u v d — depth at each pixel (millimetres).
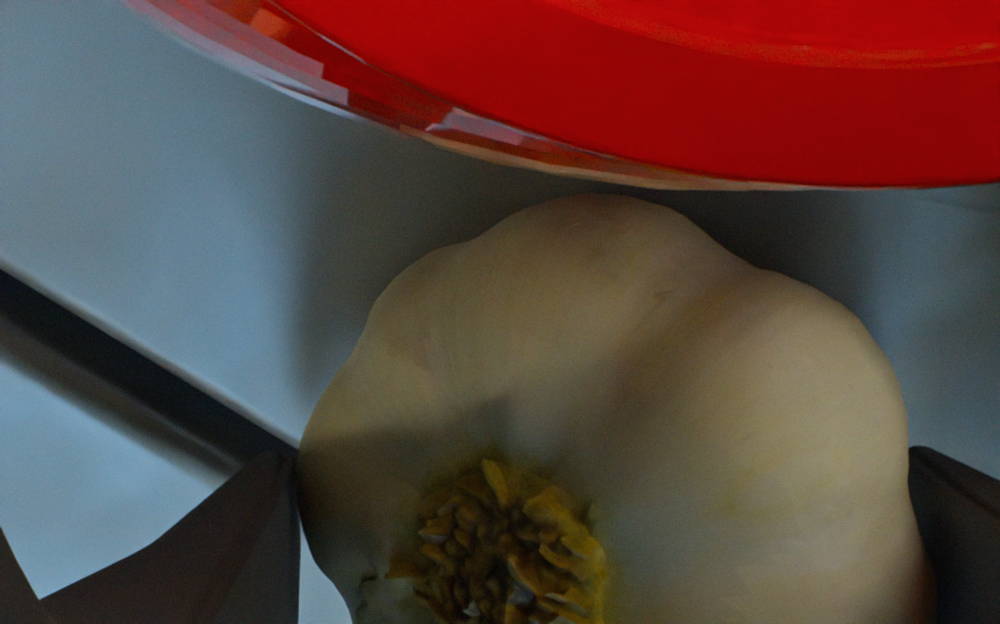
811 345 155
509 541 162
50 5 169
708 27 89
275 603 164
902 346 188
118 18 169
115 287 185
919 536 164
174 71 172
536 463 161
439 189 178
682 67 89
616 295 157
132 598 132
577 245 159
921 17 90
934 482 169
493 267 161
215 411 201
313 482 174
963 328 186
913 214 179
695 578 157
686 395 153
